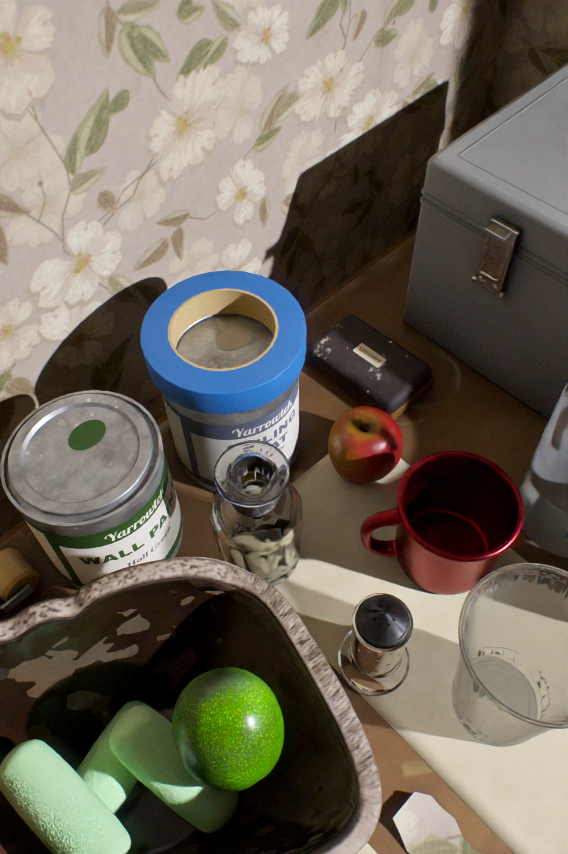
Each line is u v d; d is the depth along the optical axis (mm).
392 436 596
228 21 514
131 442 513
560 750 508
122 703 494
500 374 672
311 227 736
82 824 406
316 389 692
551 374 624
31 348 562
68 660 462
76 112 470
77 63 451
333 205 741
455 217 598
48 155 474
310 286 802
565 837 478
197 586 462
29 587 565
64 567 548
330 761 432
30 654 445
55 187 492
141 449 506
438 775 500
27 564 570
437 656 546
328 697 411
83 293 567
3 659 437
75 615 442
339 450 597
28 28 417
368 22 618
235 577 461
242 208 643
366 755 398
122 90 485
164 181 559
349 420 603
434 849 475
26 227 495
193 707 401
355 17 603
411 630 476
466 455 552
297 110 619
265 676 480
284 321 538
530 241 556
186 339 566
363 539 556
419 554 535
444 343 705
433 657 546
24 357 563
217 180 600
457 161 578
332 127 666
